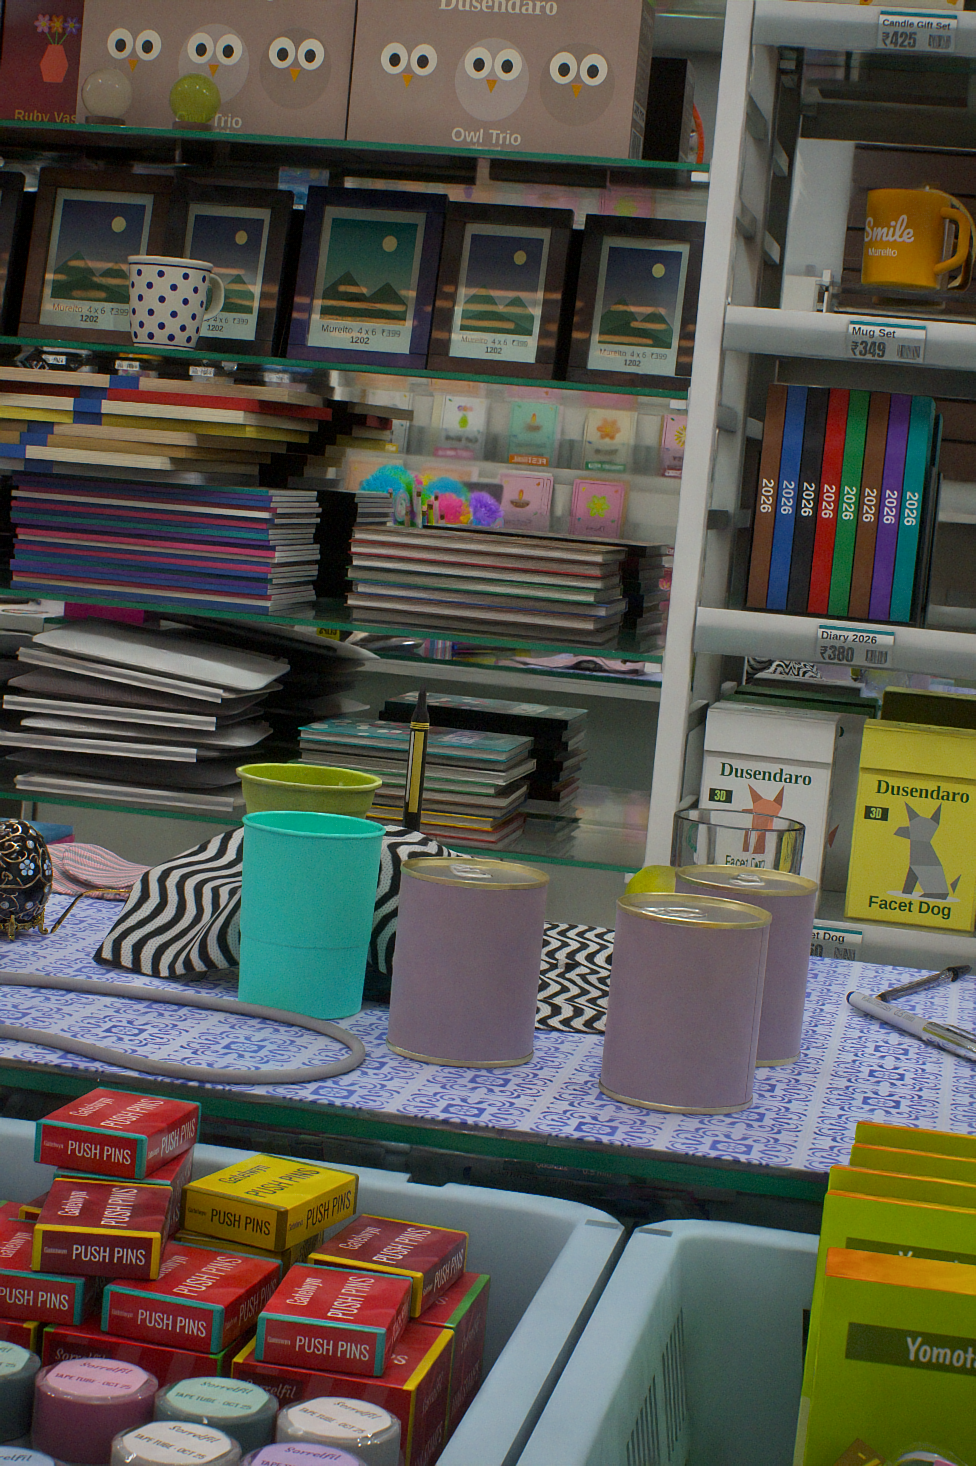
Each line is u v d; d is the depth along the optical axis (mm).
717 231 2323
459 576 2450
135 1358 937
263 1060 1210
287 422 2547
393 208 2608
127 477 2465
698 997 1173
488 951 1227
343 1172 1058
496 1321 1080
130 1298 939
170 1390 897
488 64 2429
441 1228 1053
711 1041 1177
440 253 2597
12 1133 1127
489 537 2517
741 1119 1179
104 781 2527
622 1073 1190
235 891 1406
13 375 2467
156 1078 1157
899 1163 988
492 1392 859
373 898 1320
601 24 2403
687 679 2364
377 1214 1093
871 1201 917
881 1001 1428
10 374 2467
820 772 2377
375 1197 1094
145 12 2496
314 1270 984
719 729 2389
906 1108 1228
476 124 2436
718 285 2327
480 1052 1232
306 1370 925
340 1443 865
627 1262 1016
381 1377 925
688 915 1196
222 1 2480
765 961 1199
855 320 2302
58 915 1522
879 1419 828
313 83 2470
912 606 2418
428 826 2475
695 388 2339
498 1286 1081
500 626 2457
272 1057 1217
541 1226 1080
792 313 2315
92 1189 1002
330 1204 1036
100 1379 901
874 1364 827
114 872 1630
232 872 1438
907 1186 951
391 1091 1173
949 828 2358
